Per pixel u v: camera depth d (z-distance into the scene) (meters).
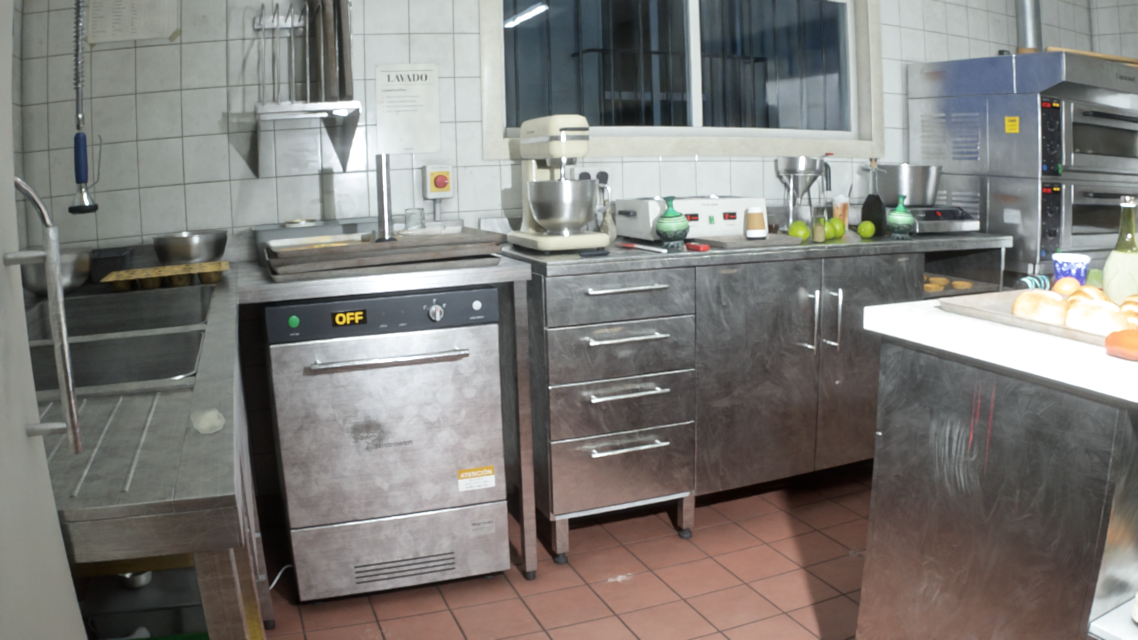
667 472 2.580
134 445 0.825
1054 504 1.128
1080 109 2.904
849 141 3.409
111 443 0.830
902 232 2.813
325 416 2.147
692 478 2.616
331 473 2.176
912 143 3.492
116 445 0.823
